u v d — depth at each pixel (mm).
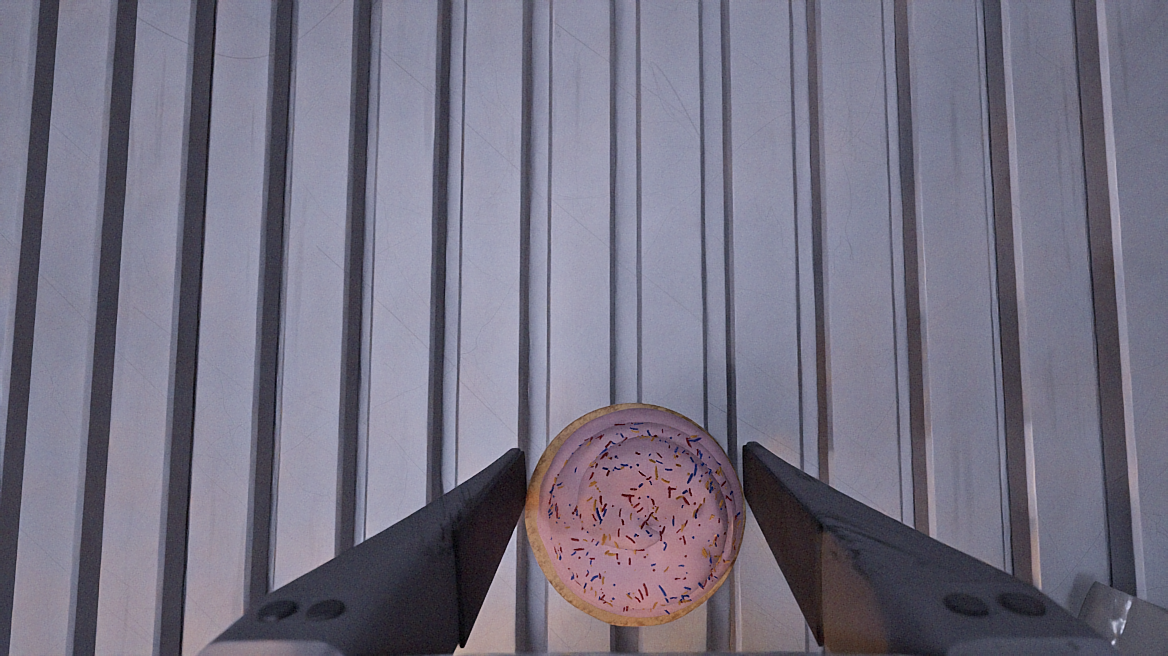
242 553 204
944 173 200
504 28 213
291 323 209
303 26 218
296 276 210
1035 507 190
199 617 203
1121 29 200
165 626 207
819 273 204
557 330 203
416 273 208
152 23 222
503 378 203
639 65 209
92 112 220
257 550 208
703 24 221
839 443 195
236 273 212
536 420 213
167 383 210
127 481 208
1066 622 65
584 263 205
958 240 198
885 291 198
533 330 216
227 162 215
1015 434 197
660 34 209
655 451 145
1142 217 195
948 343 195
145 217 216
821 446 203
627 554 146
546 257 218
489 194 209
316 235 211
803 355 209
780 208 202
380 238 210
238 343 210
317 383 207
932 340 196
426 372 205
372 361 206
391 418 204
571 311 203
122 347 212
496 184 209
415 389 205
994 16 208
